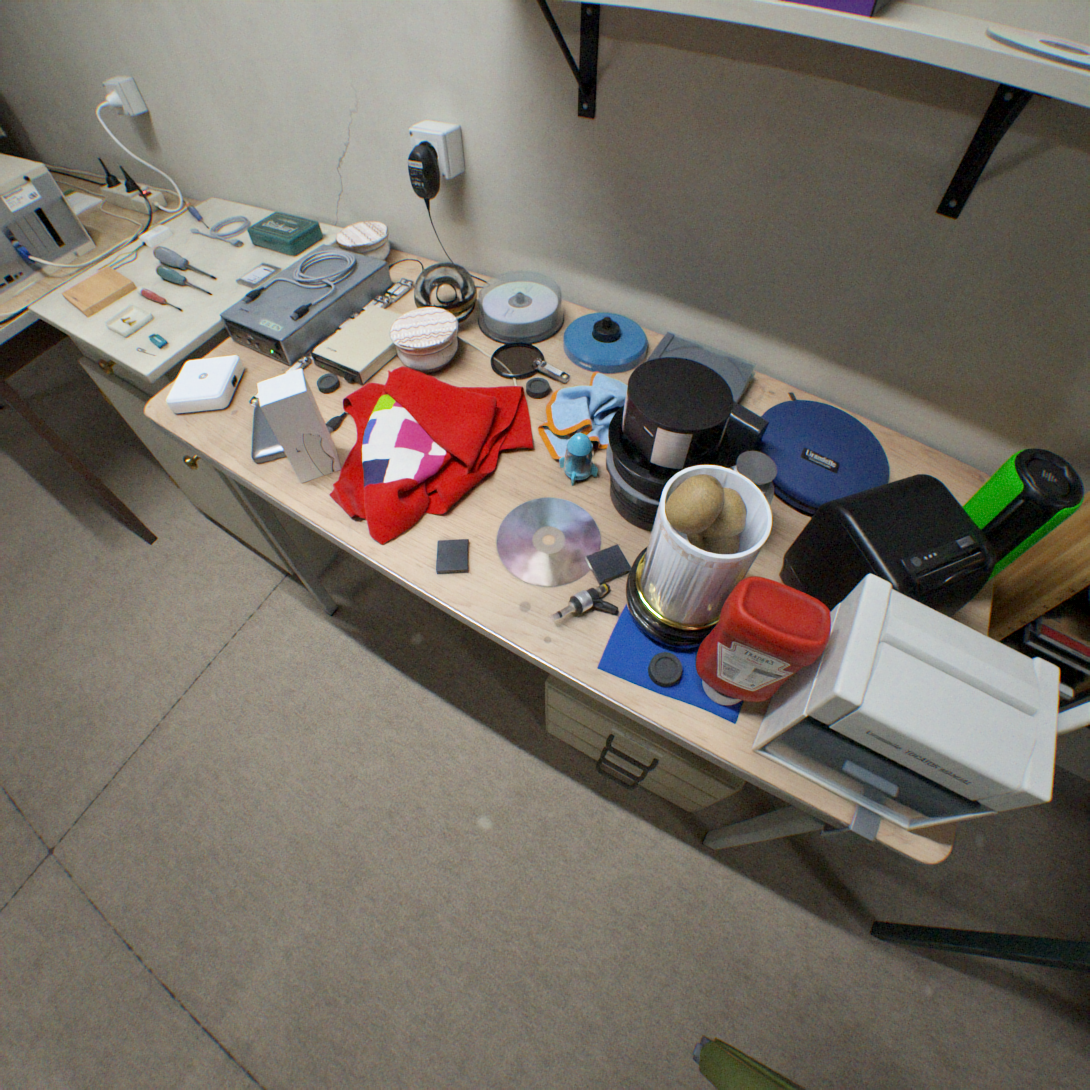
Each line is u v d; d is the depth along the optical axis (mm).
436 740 1215
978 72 313
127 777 1142
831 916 994
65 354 2060
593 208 737
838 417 683
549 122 668
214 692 1265
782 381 786
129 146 1179
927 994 902
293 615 1384
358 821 1113
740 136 565
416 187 772
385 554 615
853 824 448
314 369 796
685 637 520
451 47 646
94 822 1082
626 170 669
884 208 539
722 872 1053
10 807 1088
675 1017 908
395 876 1053
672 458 529
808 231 605
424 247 963
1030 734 315
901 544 444
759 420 611
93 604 1395
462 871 1062
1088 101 290
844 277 622
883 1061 846
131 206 1168
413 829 1107
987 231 496
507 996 933
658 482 544
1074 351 523
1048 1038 841
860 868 1042
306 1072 851
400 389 730
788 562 571
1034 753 314
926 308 590
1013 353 565
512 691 1280
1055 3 347
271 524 1047
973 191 478
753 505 465
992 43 313
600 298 855
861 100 475
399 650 1335
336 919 1003
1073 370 537
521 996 933
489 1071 862
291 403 575
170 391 736
